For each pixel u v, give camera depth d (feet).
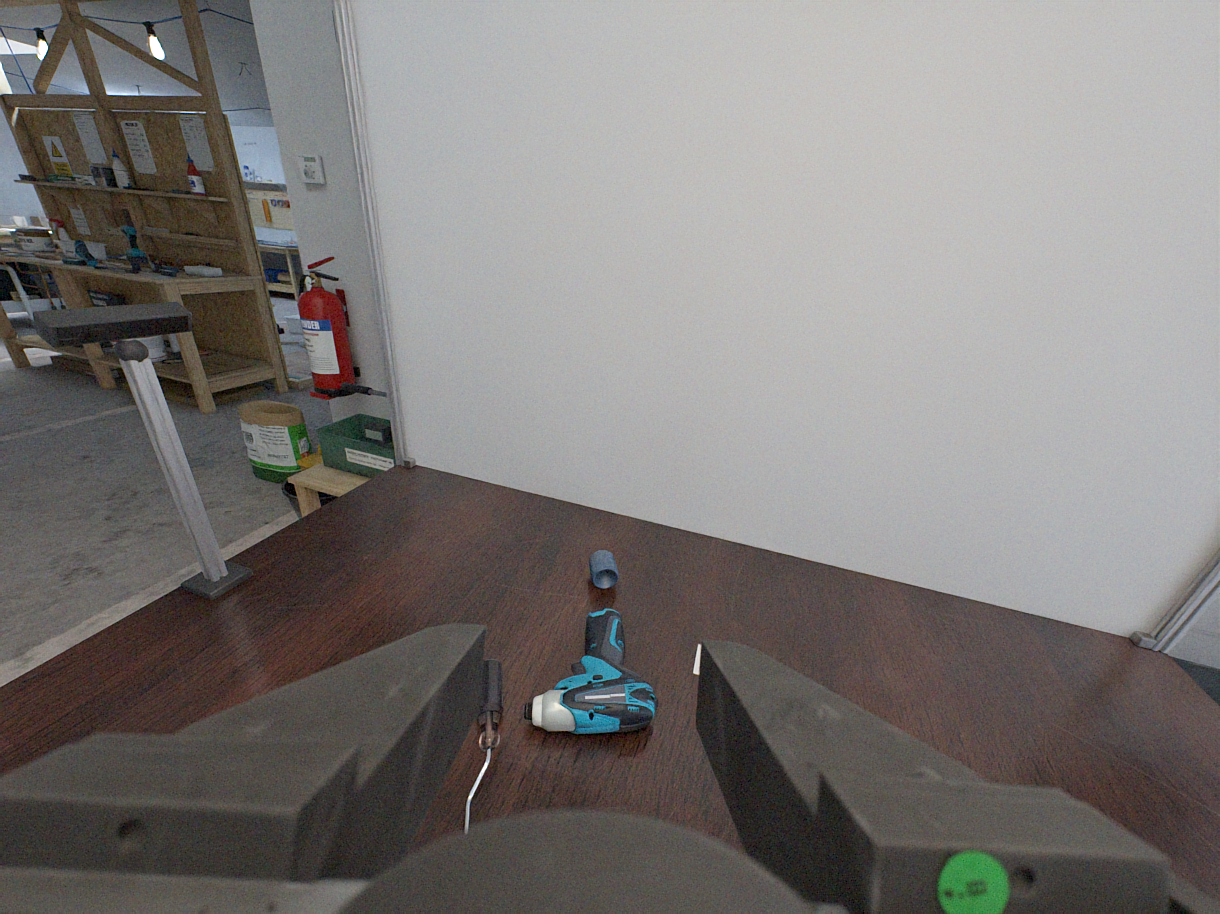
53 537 6.029
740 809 0.301
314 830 0.171
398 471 3.354
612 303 2.535
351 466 5.214
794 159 2.037
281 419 7.195
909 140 1.896
